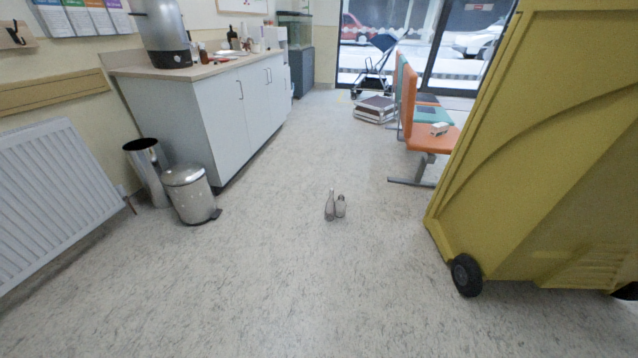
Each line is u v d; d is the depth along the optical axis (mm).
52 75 1099
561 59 707
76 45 1181
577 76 662
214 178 1658
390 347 964
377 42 3326
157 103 1387
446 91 4170
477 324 1042
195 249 1358
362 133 2786
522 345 976
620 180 692
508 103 898
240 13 2487
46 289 1147
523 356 944
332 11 3818
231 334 995
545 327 1036
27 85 1020
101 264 1267
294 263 1289
